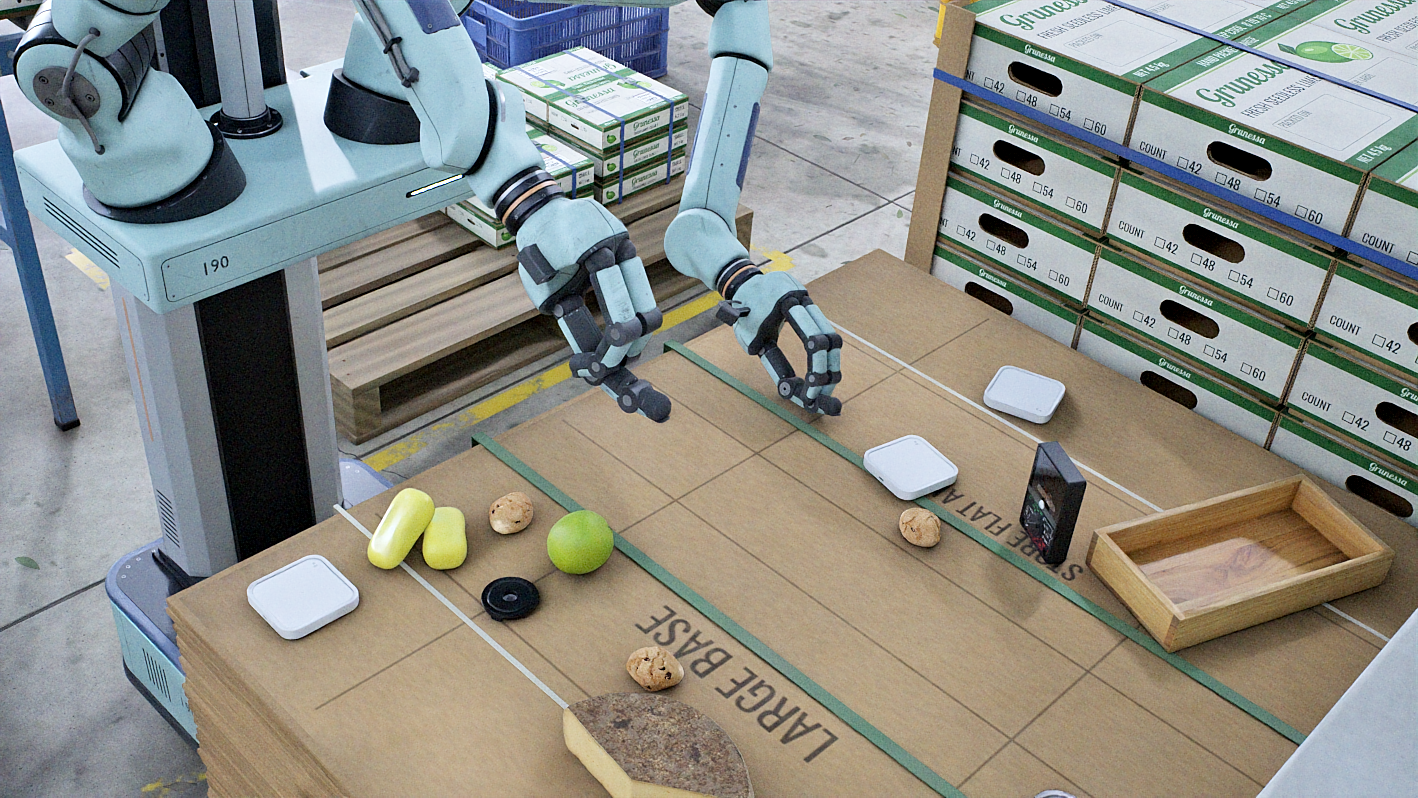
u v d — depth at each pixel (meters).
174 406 2.059
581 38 4.267
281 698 1.392
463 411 3.113
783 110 4.461
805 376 1.790
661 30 4.478
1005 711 1.447
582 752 1.343
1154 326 1.975
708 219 1.860
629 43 4.414
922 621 1.541
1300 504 1.715
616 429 1.772
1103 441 1.826
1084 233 2.003
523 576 1.552
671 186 3.698
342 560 1.552
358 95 1.797
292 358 2.168
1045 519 1.621
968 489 1.728
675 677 1.424
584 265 1.233
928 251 2.197
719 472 1.719
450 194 1.849
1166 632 1.519
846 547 1.628
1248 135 1.773
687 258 1.883
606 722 1.325
